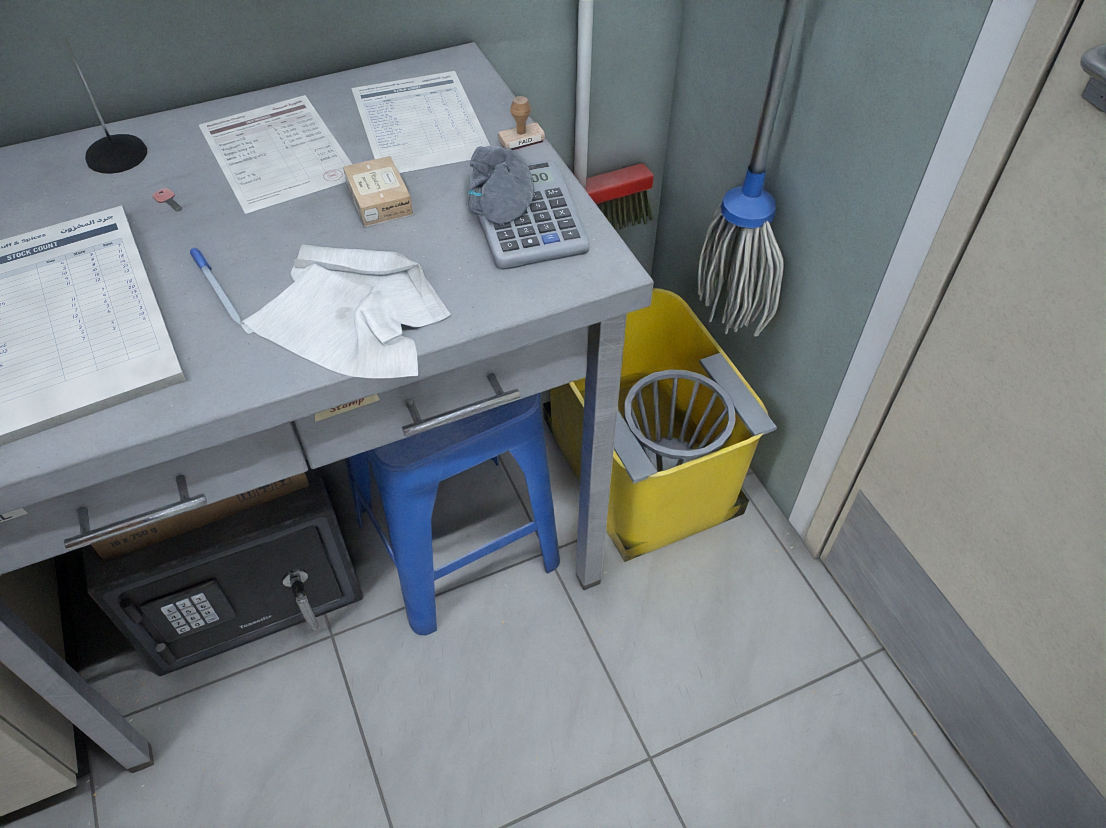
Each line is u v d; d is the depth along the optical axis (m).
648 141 1.616
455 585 1.584
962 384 1.121
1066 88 0.858
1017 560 1.130
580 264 1.019
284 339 0.939
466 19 1.301
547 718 1.436
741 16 1.302
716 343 1.585
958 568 1.246
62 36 1.098
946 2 0.955
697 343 1.640
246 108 1.213
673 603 1.563
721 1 1.336
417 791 1.365
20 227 1.056
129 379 0.890
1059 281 0.936
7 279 0.980
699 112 1.497
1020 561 1.126
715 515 1.620
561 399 1.628
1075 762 1.149
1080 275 0.910
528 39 1.366
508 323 0.960
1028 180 0.932
